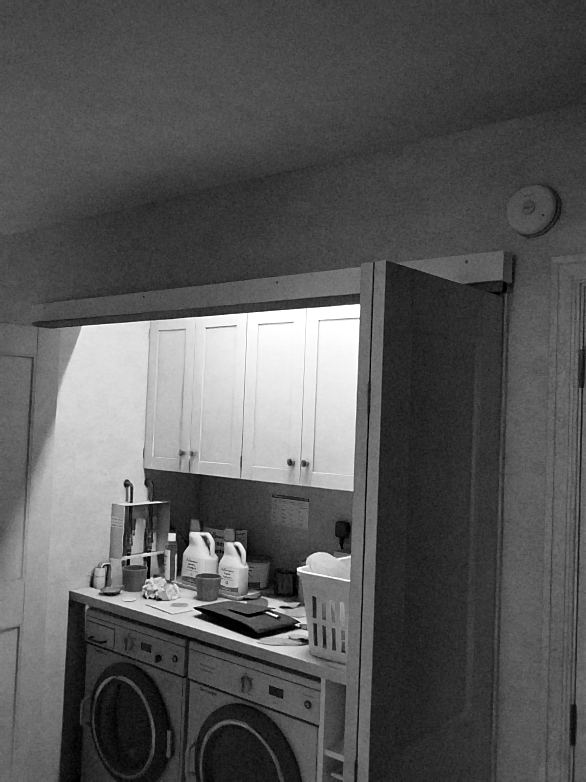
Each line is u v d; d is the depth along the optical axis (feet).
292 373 9.561
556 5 4.363
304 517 10.862
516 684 5.737
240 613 8.831
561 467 5.582
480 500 5.630
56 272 9.944
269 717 8.120
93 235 9.472
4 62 5.361
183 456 10.747
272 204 7.589
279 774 7.828
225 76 5.445
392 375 4.777
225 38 4.896
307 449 9.341
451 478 5.384
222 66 5.291
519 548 5.782
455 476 5.425
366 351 4.781
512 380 5.892
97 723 9.788
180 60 5.226
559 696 5.498
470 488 5.585
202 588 9.887
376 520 4.660
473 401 5.613
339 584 7.551
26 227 10.256
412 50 4.957
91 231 9.503
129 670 9.474
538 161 5.857
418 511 5.066
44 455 9.497
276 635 8.492
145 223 8.838
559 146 5.758
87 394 10.500
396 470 4.812
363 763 4.624
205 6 4.521
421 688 5.097
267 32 4.798
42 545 9.479
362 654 4.676
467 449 5.553
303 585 7.861
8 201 8.991
